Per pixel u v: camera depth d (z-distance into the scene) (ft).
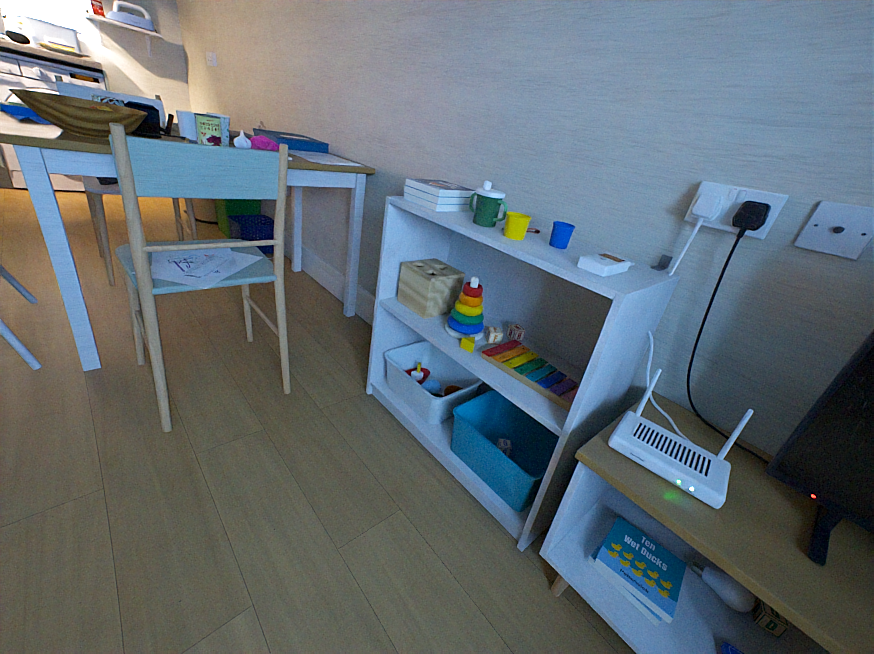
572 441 2.905
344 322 6.387
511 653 2.691
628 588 2.682
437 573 3.065
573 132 3.432
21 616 2.516
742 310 2.771
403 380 4.413
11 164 9.218
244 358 5.090
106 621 2.530
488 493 3.584
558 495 3.352
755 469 2.564
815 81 2.356
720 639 2.605
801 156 2.438
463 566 3.147
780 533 2.139
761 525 2.161
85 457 3.487
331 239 7.052
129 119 3.905
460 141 4.405
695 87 2.751
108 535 2.955
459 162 4.472
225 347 5.235
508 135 3.927
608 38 3.102
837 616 1.801
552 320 3.811
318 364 5.245
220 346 5.237
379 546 3.177
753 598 2.724
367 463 3.905
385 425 4.427
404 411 4.399
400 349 4.770
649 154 3.025
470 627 2.780
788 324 2.610
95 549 2.866
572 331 3.671
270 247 8.895
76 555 2.822
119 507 3.142
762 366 2.748
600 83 3.199
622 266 2.687
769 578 1.890
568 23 3.307
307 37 6.422
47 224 3.739
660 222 3.051
